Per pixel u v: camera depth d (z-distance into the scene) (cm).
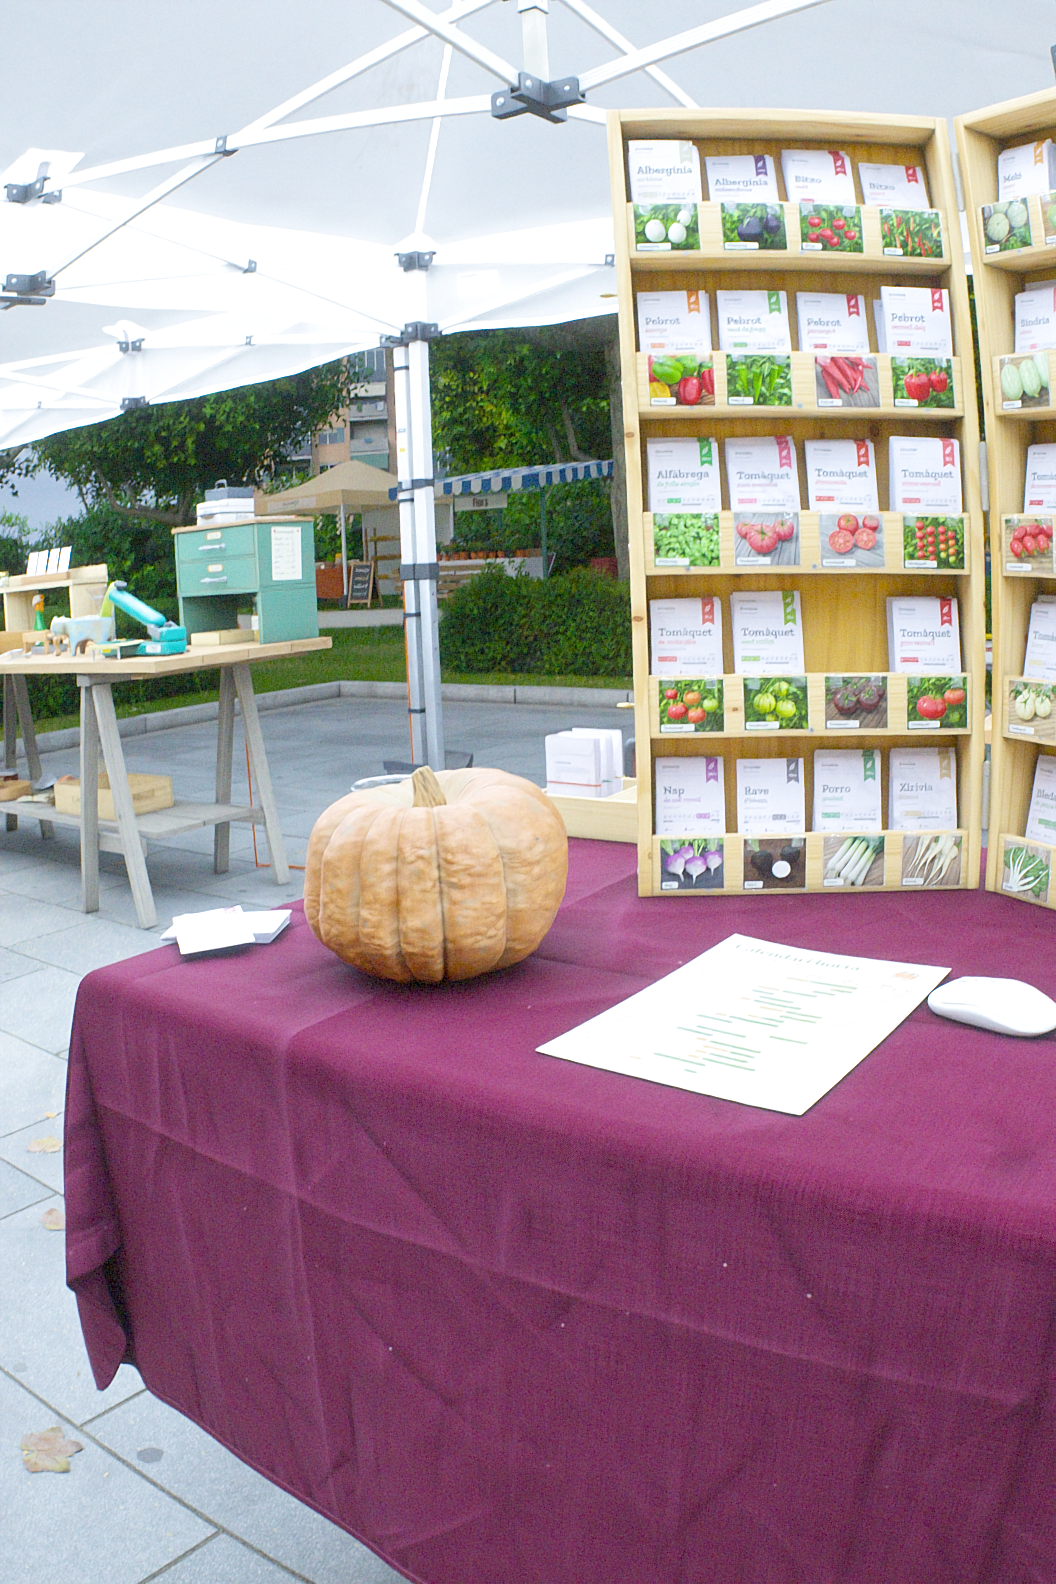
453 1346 83.2
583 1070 81.8
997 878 116.9
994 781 115.6
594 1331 75.4
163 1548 116.5
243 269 306.9
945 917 110.5
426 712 394.4
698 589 122.4
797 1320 66.3
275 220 313.1
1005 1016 81.7
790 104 253.9
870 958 100.7
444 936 95.2
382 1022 92.1
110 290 275.2
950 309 109.5
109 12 195.9
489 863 94.2
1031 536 106.2
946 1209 60.6
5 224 245.6
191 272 292.1
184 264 293.6
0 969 333.2
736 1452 70.1
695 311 114.6
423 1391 85.2
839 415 114.0
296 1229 91.9
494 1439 82.5
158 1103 101.0
